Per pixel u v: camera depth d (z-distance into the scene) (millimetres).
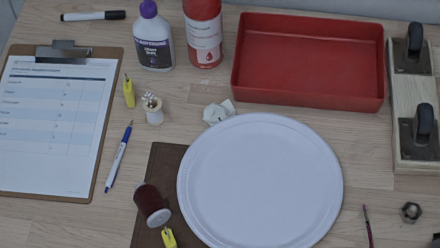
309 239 946
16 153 1059
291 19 1153
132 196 1015
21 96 1124
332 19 1140
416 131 987
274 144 1055
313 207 991
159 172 1036
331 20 1142
